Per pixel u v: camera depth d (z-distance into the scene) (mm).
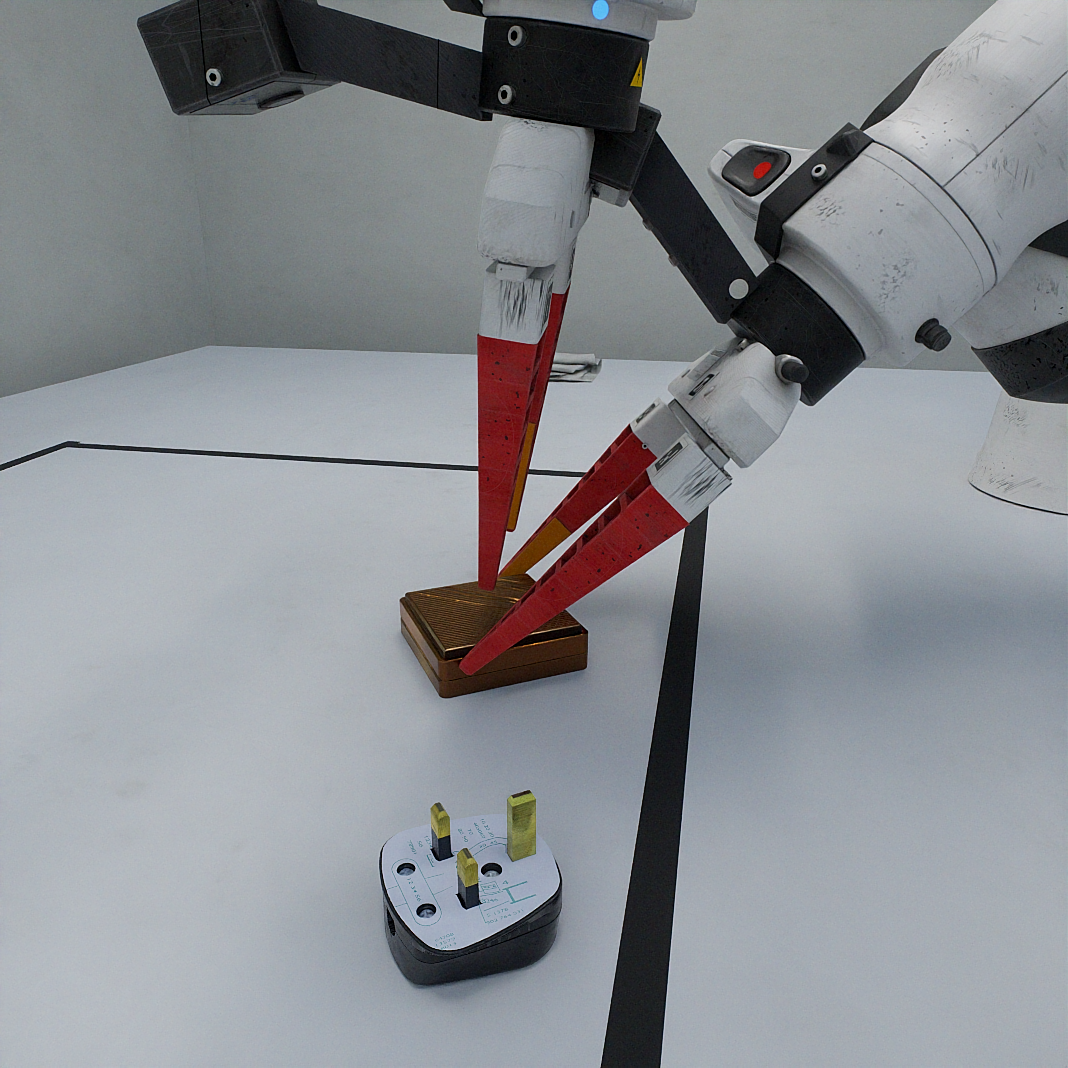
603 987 244
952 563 542
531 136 282
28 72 1142
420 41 306
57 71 1190
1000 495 662
